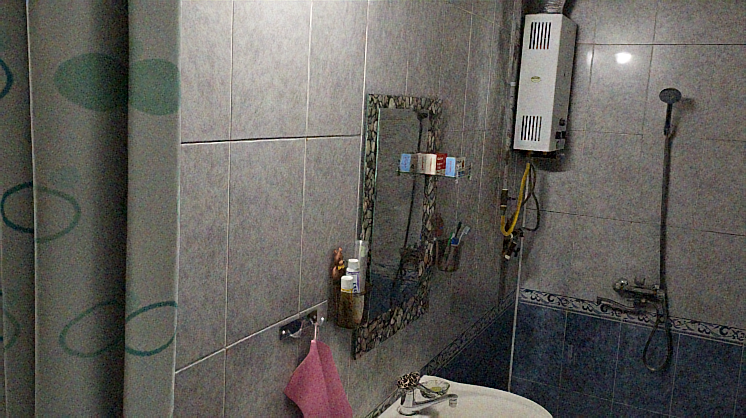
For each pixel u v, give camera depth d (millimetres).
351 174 1634
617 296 3105
